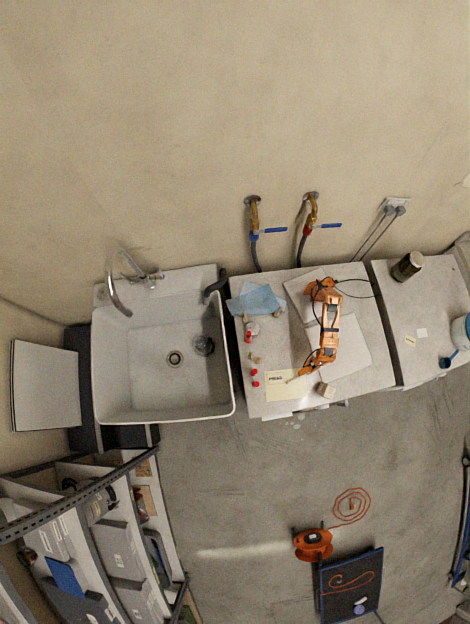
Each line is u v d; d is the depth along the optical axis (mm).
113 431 1363
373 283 1004
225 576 1177
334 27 214
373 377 853
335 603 896
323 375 858
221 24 216
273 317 932
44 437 993
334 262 1152
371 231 904
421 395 1596
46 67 192
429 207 746
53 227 592
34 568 416
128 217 649
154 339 1214
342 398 834
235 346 1751
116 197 563
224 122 420
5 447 694
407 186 639
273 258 1039
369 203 728
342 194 681
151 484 1357
